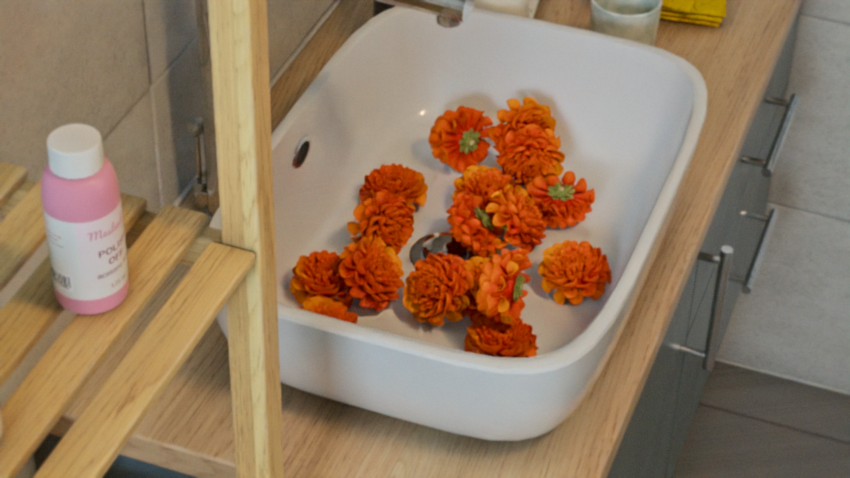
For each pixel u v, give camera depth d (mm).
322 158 1701
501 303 1524
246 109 1057
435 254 1650
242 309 1158
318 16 1996
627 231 1698
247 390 1202
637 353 1592
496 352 1538
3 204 1189
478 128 1760
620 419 1527
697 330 2039
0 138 1396
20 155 1433
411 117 1819
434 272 1575
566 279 1603
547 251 1632
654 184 1736
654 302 1646
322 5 2000
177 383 1550
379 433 1508
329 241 1678
